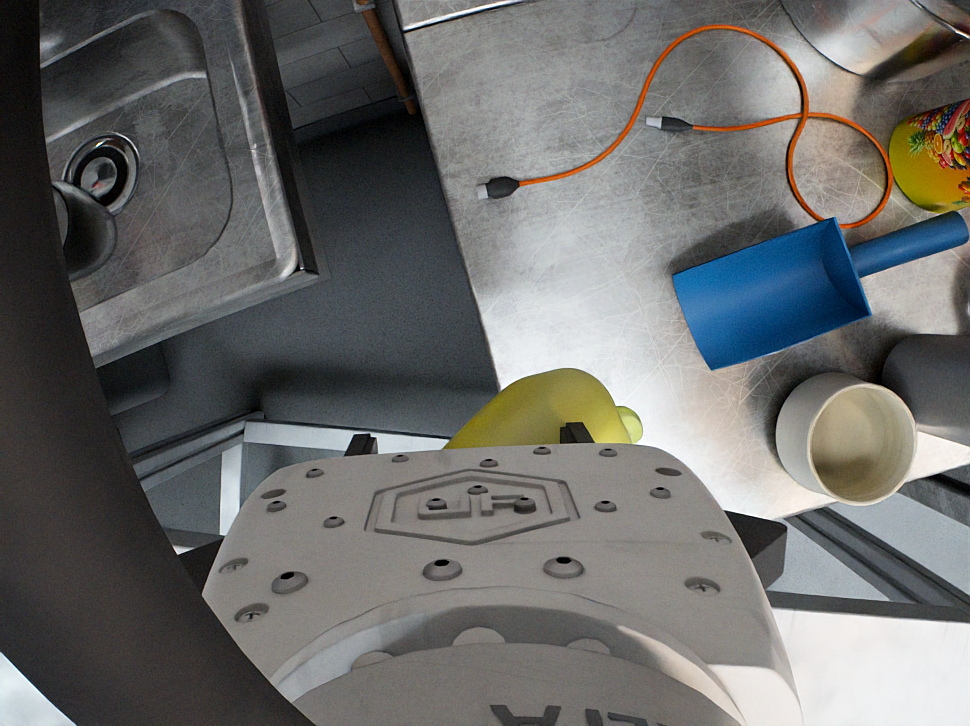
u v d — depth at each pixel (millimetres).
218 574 129
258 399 1401
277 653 104
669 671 97
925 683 668
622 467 173
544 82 495
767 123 508
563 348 543
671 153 514
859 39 443
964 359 443
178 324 563
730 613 116
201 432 1106
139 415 1387
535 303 534
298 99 1057
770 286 540
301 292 1360
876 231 536
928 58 431
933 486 1112
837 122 513
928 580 788
